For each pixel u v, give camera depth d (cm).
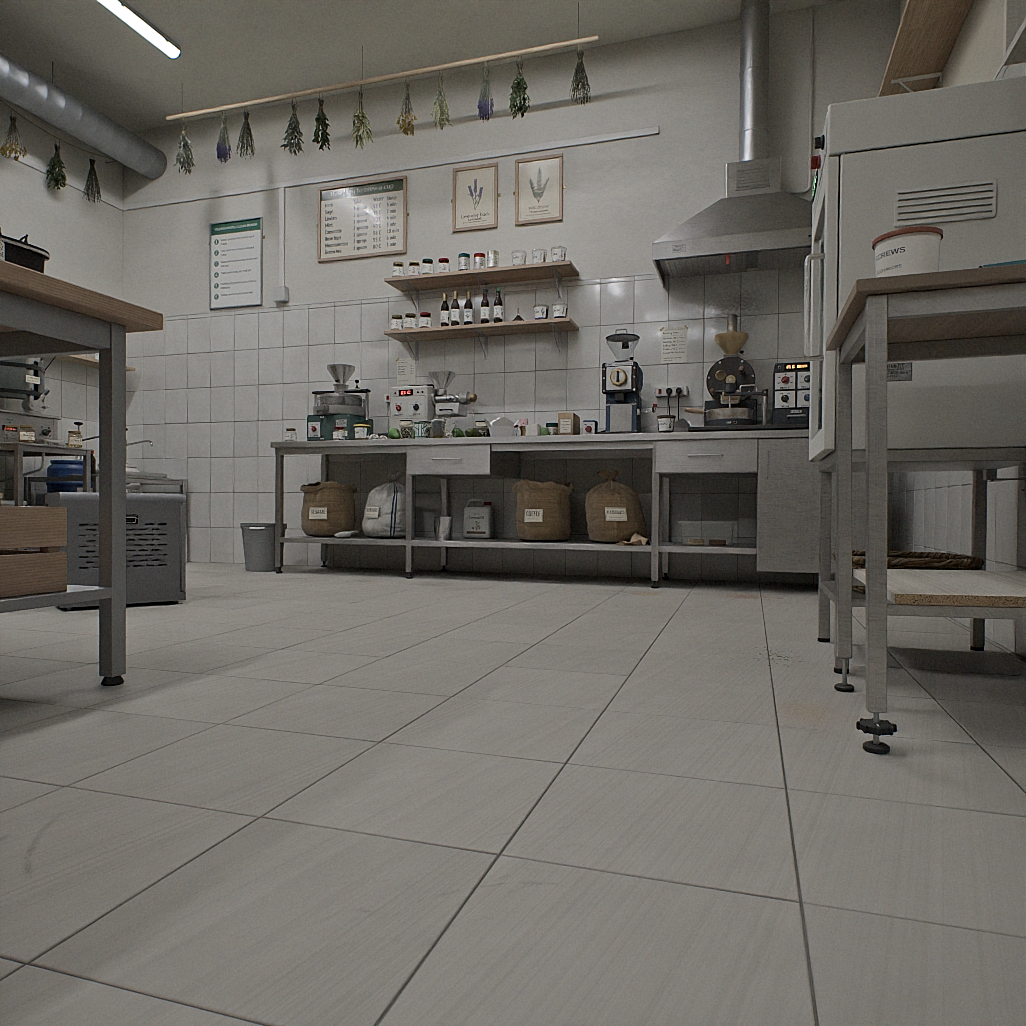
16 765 116.9
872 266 184.1
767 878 82.9
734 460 371.1
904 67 303.8
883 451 124.3
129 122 543.4
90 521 289.3
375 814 99.3
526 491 418.6
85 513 288.2
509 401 469.1
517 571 468.7
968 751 127.3
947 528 290.8
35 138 491.7
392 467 494.5
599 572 452.8
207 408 539.2
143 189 554.5
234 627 251.4
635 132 441.8
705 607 312.5
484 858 87.1
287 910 75.5
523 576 448.5
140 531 300.0
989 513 240.1
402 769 116.4
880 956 68.5
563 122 456.5
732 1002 62.0
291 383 517.8
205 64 471.3
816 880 82.5
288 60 466.4
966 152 177.6
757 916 75.1
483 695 162.9
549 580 424.6
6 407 433.8
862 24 405.2
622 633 245.5
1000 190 175.5
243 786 109.0
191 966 66.3
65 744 127.3
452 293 480.0
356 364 501.8
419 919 74.1
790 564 363.7
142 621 262.9
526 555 466.8
